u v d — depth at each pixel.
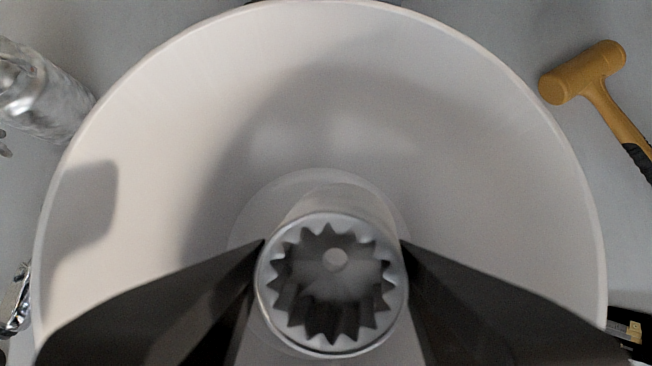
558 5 0.645
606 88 0.581
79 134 0.214
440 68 0.261
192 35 0.230
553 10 0.643
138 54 0.617
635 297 0.550
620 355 0.067
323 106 0.371
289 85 0.327
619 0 0.649
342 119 0.396
